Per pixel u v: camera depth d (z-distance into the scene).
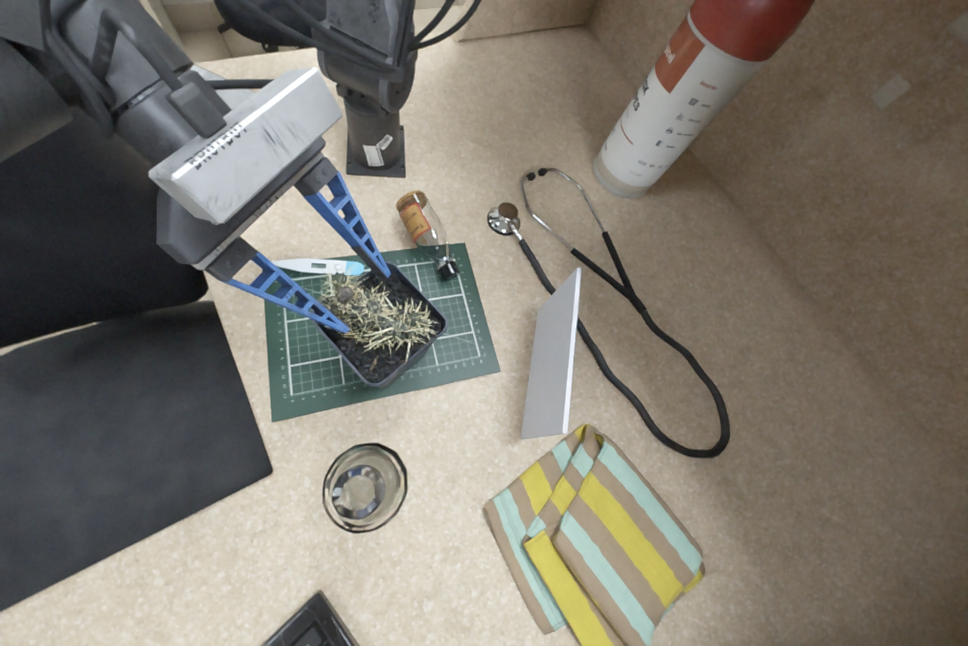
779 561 0.390
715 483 0.409
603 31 0.686
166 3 1.406
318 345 0.376
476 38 0.620
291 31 0.255
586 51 0.677
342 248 0.427
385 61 0.347
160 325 0.632
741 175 0.578
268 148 0.165
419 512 0.340
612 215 0.533
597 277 0.485
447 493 0.351
